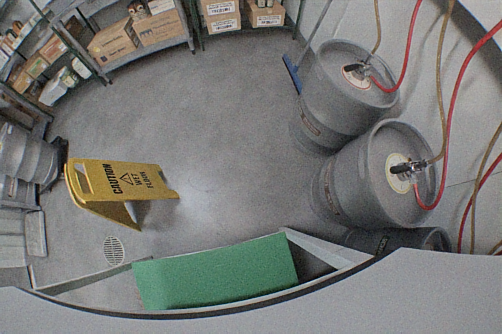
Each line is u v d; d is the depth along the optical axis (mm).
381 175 489
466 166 316
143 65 1289
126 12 934
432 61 342
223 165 1054
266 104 1155
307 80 689
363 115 550
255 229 967
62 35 572
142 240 943
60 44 610
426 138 491
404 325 54
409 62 451
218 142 1089
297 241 548
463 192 336
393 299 84
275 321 117
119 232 950
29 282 699
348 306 104
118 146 1093
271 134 1101
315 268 908
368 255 210
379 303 88
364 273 144
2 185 513
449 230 399
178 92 1191
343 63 602
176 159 1065
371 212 473
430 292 64
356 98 493
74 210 974
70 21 596
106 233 944
